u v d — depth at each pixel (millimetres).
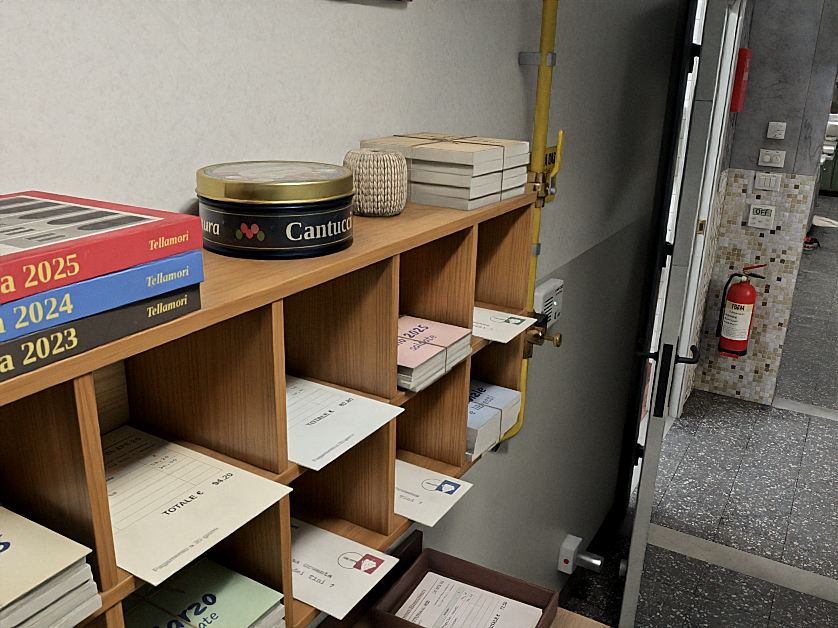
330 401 807
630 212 2356
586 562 2354
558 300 1778
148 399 729
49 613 468
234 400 668
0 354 415
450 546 1582
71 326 452
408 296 992
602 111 1918
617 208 2215
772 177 3880
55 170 641
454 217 884
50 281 434
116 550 557
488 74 1319
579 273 2009
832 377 4621
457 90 1232
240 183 659
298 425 753
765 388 4197
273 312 617
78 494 495
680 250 1889
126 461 677
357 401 809
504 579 1295
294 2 858
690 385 4271
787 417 4074
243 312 582
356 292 800
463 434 1013
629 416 2977
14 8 584
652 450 2074
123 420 746
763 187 3914
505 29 1343
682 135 4052
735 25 3382
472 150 915
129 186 710
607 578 2761
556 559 2378
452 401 1003
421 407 1032
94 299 462
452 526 1571
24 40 596
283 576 703
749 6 3598
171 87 730
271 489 641
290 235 677
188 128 759
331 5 915
